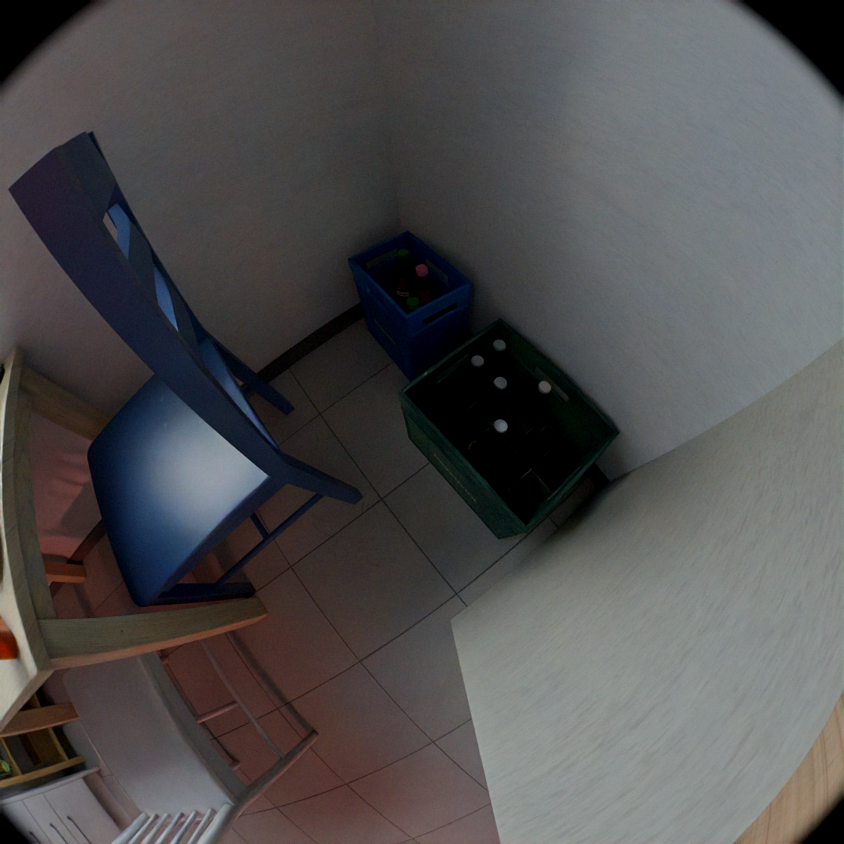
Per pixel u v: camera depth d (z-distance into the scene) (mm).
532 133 355
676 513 338
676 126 181
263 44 244
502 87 309
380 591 861
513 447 860
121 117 207
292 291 857
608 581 351
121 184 316
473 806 613
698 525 267
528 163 412
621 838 54
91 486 768
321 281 897
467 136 452
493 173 488
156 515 489
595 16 111
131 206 368
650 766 87
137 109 216
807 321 189
